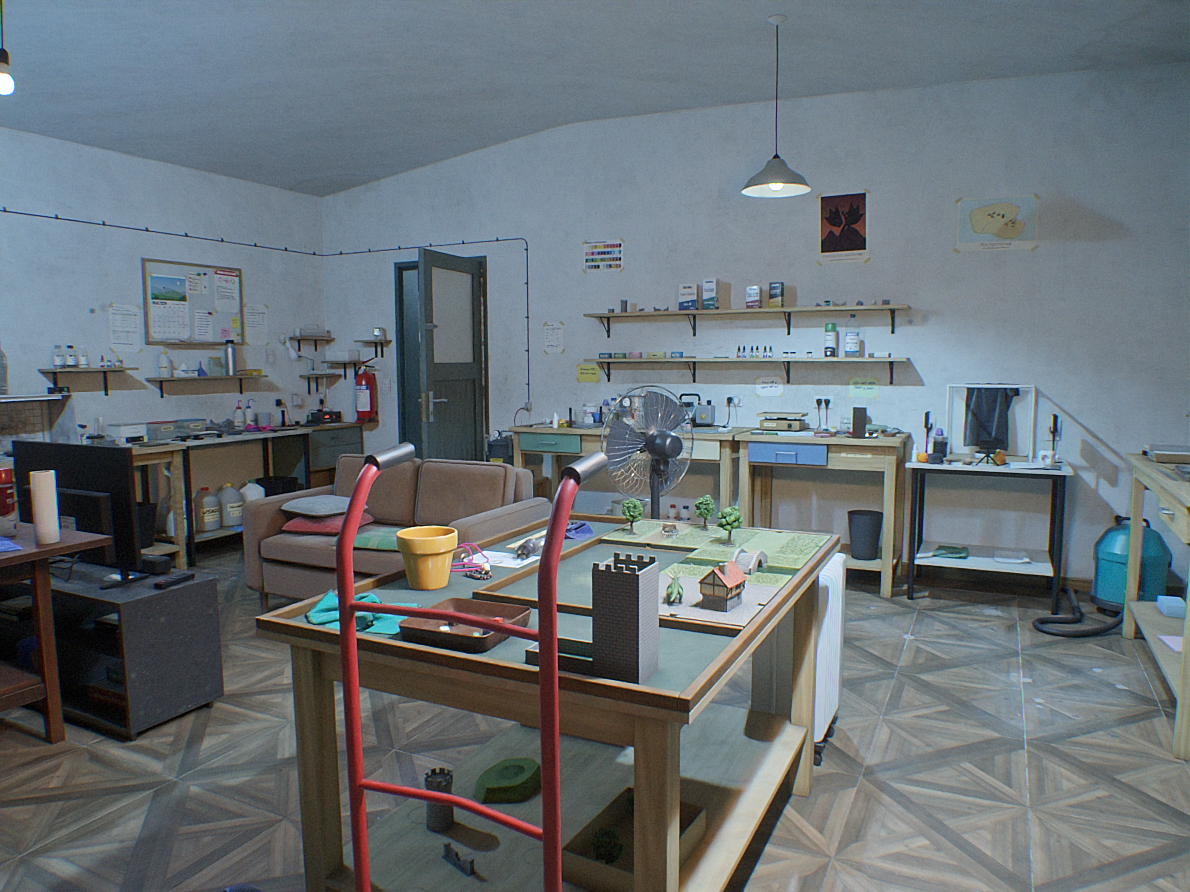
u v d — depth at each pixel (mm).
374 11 3774
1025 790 2426
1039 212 4467
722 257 5279
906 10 3640
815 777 2536
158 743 2759
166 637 2844
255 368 6170
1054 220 4439
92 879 2003
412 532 1992
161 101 4452
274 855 2128
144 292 5300
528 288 5922
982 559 4392
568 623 1672
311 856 1697
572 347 5812
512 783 2021
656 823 1330
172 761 2634
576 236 5717
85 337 4974
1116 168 4284
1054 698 3093
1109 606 4021
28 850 2117
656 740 1316
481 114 5296
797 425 4907
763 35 3997
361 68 4392
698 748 2276
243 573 5040
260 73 4285
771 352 5090
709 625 1600
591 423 5368
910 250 4782
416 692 1553
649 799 1332
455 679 1509
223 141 5173
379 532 4061
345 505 4140
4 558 2299
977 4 3542
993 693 3155
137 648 2744
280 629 1612
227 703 3100
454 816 1933
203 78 4248
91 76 4037
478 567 2109
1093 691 3149
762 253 5165
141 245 5281
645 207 5475
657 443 2856
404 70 4488
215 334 5820
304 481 6213
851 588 4660
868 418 4978
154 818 2293
